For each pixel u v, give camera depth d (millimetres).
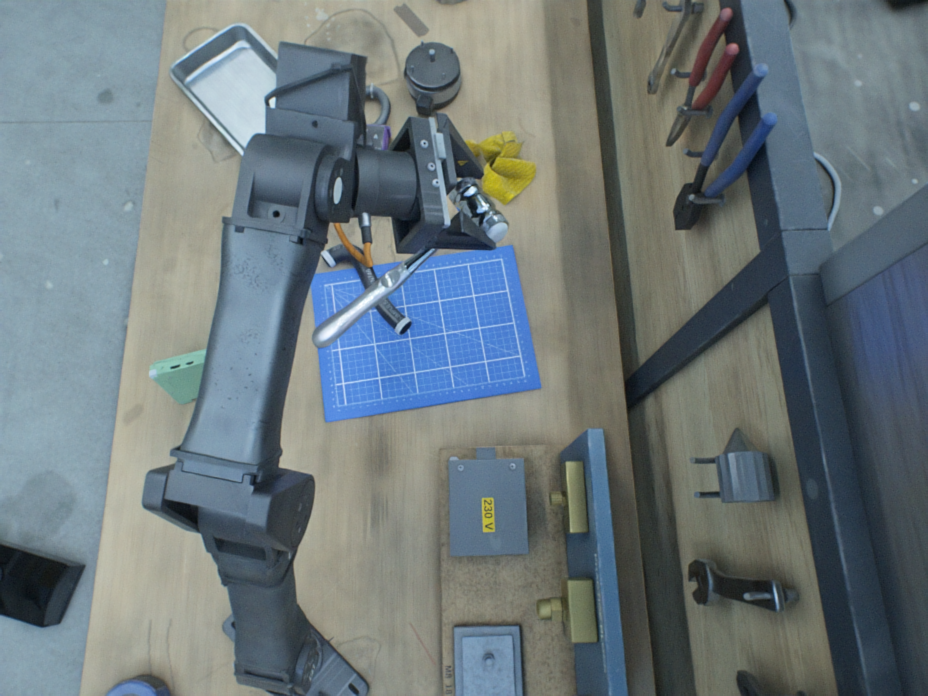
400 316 872
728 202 642
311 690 759
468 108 998
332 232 937
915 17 888
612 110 1085
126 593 798
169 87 1005
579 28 1041
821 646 498
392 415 862
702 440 724
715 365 683
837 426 476
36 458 1739
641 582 805
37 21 2138
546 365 883
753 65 565
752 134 535
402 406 863
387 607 795
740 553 635
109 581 802
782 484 550
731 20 604
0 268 1892
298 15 1045
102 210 1947
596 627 627
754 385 596
